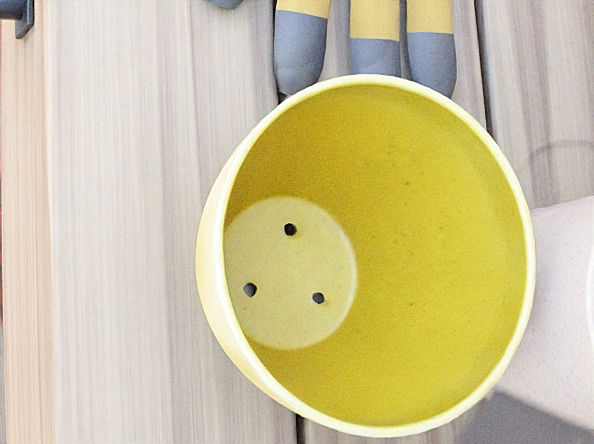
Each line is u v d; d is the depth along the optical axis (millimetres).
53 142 381
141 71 399
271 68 418
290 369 373
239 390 381
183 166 395
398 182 390
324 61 427
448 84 434
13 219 474
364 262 403
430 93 356
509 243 362
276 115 335
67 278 370
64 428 356
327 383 367
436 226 386
